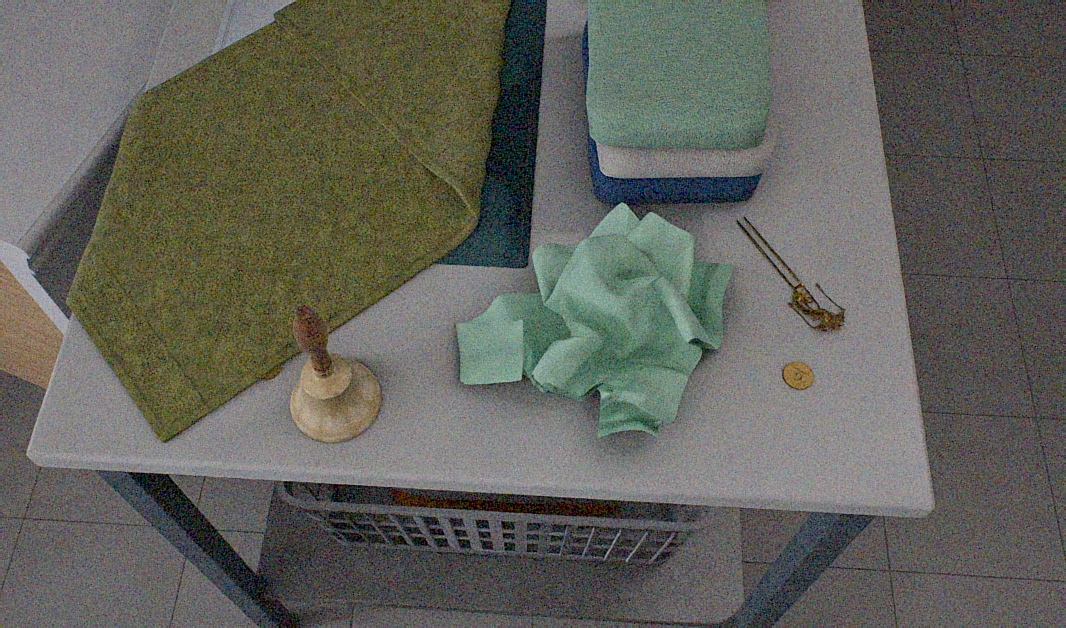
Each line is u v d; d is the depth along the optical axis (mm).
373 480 878
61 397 908
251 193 1013
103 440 887
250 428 892
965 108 2188
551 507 1475
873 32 2302
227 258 975
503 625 1649
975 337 1909
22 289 1299
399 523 1313
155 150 1040
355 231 990
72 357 928
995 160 2117
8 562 1705
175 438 888
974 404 1840
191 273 968
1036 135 2150
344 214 1000
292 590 1459
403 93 1073
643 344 888
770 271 970
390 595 1455
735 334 936
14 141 1243
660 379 860
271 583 1465
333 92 1079
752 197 1014
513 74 1096
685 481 865
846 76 1093
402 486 887
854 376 914
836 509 868
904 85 2222
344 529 1386
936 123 2168
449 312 950
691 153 930
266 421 895
